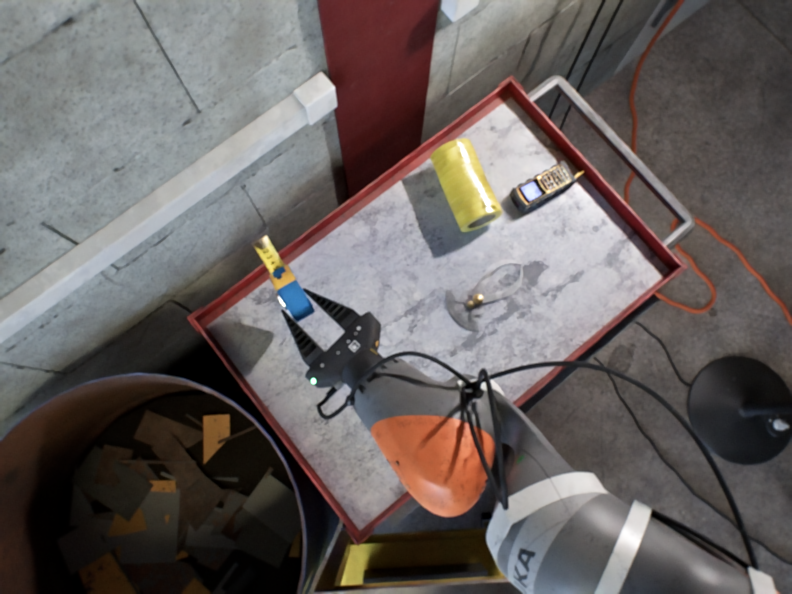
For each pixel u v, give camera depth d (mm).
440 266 1077
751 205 2060
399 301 1064
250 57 747
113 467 1324
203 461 1333
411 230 1090
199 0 619
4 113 573
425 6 906
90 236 824
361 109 1042
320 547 1277
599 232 1092
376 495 999
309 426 1020
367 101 1032
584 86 2001
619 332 1069
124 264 951
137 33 600
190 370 1655
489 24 1128
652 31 2002
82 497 1317
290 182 1110
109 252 831
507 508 630
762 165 2089
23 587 1167
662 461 1891
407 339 1051
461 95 1327
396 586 1099
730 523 1856
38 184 681
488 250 1084
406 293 1067
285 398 1029
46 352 1018
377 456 1012
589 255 1084
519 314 1061
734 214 2053
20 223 714
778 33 2190
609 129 1112
